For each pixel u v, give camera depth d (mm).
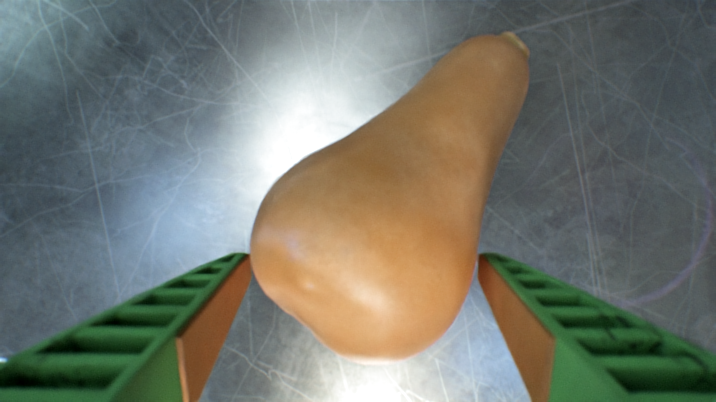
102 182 170
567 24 172
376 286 106
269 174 171
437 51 172
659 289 176
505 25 172
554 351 85
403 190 113
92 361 75
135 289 171
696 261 176
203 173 171
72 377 75
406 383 174
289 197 117
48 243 170
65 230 170
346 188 112
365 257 105
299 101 171
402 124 129
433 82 141
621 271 175
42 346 80
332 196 111
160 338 83
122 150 170
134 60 169
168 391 82
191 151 171
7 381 74
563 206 174
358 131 135
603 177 174
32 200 170
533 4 172
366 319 110
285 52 171
